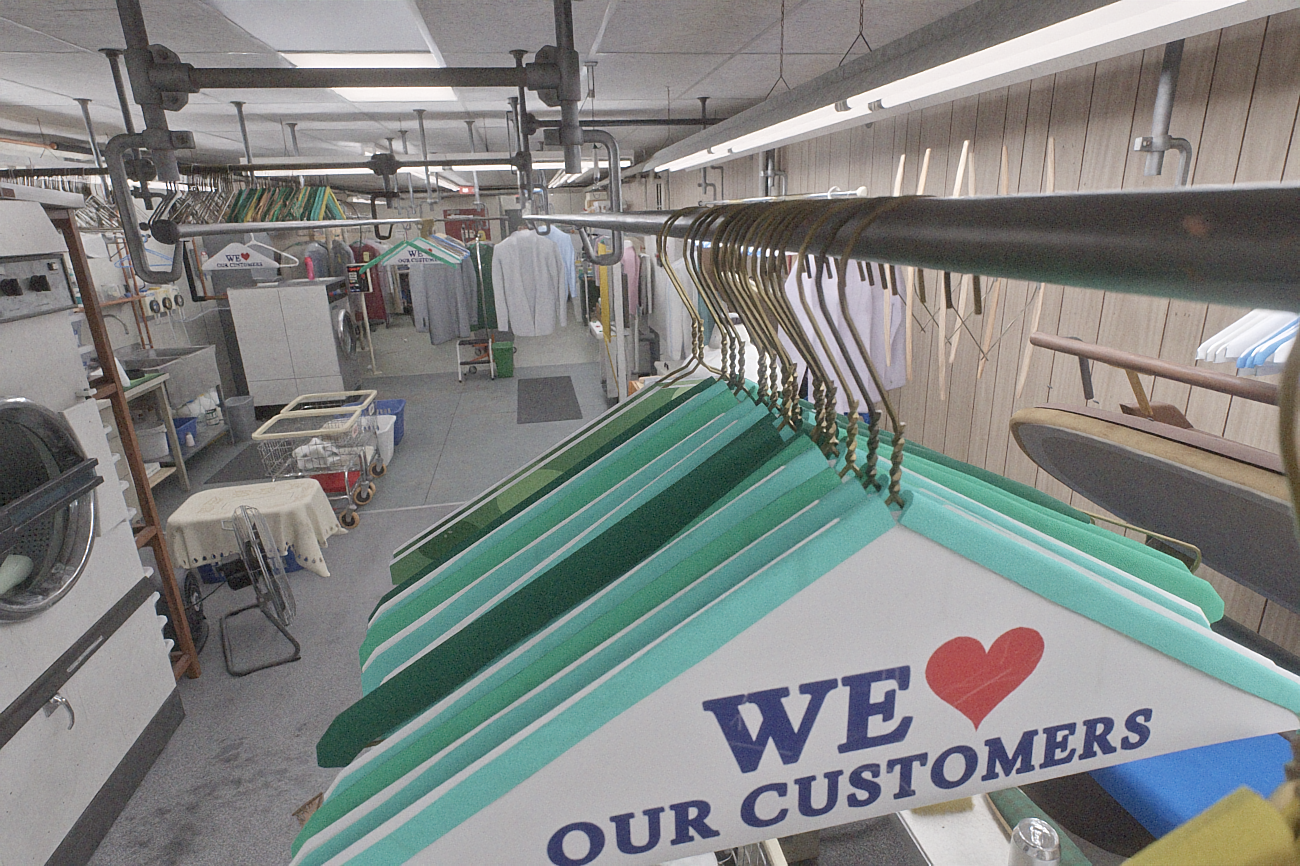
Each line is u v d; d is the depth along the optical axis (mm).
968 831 1251
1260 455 1095
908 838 1265
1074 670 261
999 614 245
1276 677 285
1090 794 1261
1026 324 2214
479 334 10080
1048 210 140
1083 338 1990
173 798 2355
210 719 2727
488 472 5259
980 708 257
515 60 2751
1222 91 1540
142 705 2458
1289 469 89
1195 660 271
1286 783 110
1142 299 1787
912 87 1354
